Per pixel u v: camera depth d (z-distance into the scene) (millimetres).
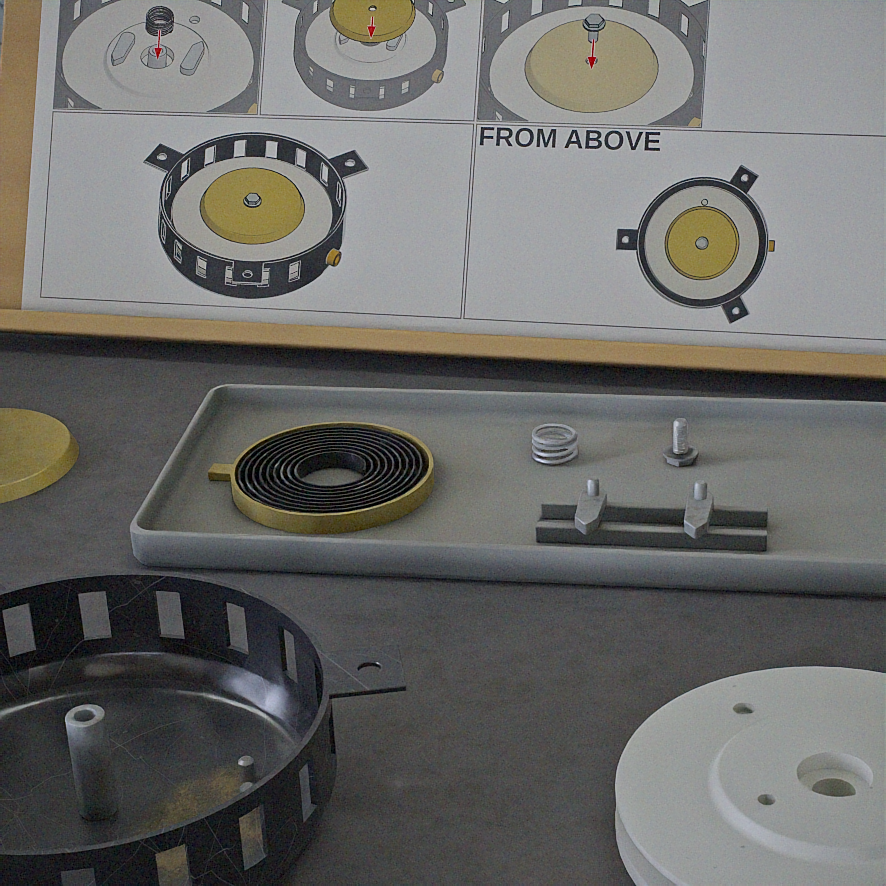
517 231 902
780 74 878
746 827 581
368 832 616
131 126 942
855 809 582
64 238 948
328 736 603
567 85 898
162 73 939
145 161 940
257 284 927
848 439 824
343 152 920
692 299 884
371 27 918
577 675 687
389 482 792
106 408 890
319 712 597
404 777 640
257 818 620
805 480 794
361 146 918
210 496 804
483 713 670
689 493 789
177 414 881
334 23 922
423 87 912
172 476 805
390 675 612
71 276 947
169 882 595
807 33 876
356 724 667
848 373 858
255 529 779
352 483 794
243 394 868
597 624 715
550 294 898
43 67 952
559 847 606
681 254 886
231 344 932
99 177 945
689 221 885
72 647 683
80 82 948
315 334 909
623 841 598
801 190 875
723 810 589
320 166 922
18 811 628
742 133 881
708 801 595
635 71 892
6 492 817
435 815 622
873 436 825
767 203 878
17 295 954
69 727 609
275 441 830
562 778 636
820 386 878
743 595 728
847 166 871
